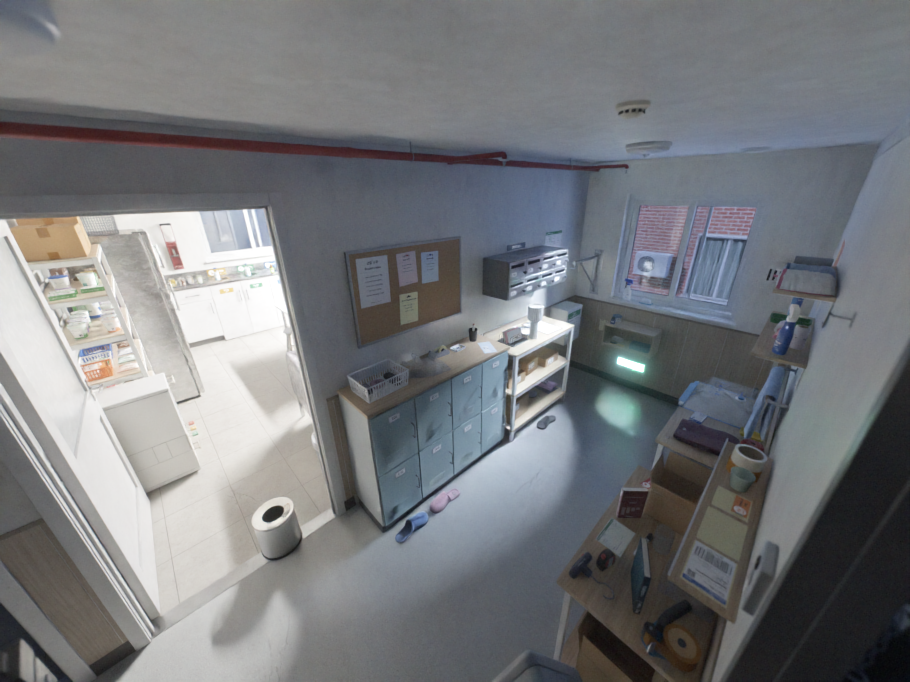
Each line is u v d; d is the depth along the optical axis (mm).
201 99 933
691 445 1884
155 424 2467
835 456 556
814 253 2502
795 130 1583
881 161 1640
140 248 3105
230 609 1845
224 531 2270
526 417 3158
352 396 2020
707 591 908
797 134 1707
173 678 1585
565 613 1330
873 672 845
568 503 2441
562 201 3275
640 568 1157
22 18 430
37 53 500
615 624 1144
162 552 2142
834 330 1074
